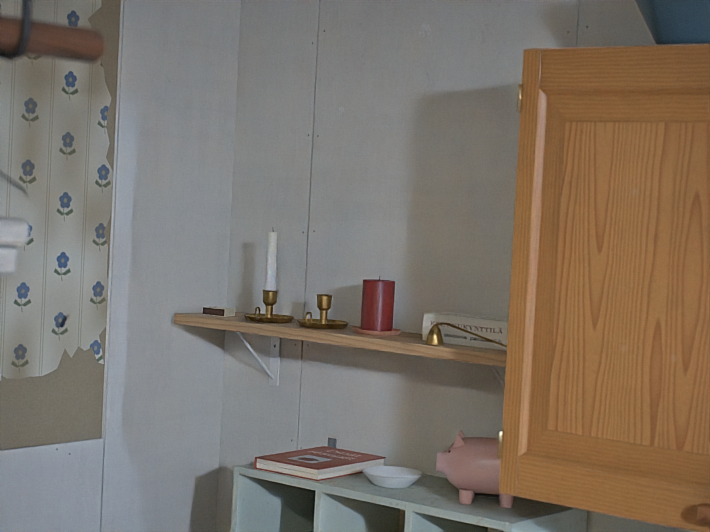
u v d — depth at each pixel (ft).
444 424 9.177
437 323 8.602
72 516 9.396
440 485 8.911
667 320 7.078
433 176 9.225
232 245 10.295
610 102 7.291
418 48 9.295
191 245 10.035
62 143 9.158
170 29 9.756
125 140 9.523
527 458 7.566
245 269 10.219
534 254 7.556
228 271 10.319
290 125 9.960
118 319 9.580
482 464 8.337
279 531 9.508
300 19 9.902
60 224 9.188
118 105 9.477
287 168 9.977
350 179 9.638
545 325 7.517
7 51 4.430
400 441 9.390
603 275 7.292
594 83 7.317
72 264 9.283
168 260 9.882
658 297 7.107
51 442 9.253
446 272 9.165
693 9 7.264
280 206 10.017
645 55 7.143
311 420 9.850
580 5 8.572
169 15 9.741
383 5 9.467
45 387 9.187
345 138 9.664
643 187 7.155
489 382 8.969
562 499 7.435
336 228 9.713
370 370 9.539
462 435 8.562
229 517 10.318
